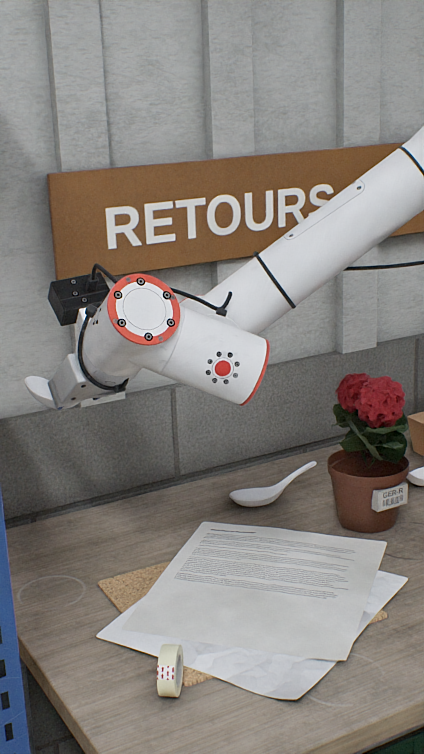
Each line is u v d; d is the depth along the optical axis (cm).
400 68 169.2
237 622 121.1
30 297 146.7
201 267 159.7
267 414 170.9
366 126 166.1
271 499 153.2
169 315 103.3
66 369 116.7
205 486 161.8
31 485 152.0
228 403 166.3
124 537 145.2
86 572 135.5
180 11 147.1
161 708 106.2
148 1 144.3
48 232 145.6
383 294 179.8
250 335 108.0
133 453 159.6
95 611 125.7
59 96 139.1
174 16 146.8
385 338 182.6
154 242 150.6
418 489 157.7
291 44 157.7
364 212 113.4
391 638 117.4
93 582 132.8
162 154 151.4
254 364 106.0
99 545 143.1
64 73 138.6
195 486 161.9
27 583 133.2
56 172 143.9
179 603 125.9
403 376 184.2
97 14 138.8
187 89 150.8
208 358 104.7
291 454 175.7
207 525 147.9
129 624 121.6
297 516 149.9
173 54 148.2
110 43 143.0
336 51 161.9
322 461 170.1
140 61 146.0
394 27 166.5
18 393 149.6
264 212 159.0
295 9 156.4
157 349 103.6
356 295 174.0
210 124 152.3
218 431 166.7
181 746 100.1
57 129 140.6
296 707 105.5
